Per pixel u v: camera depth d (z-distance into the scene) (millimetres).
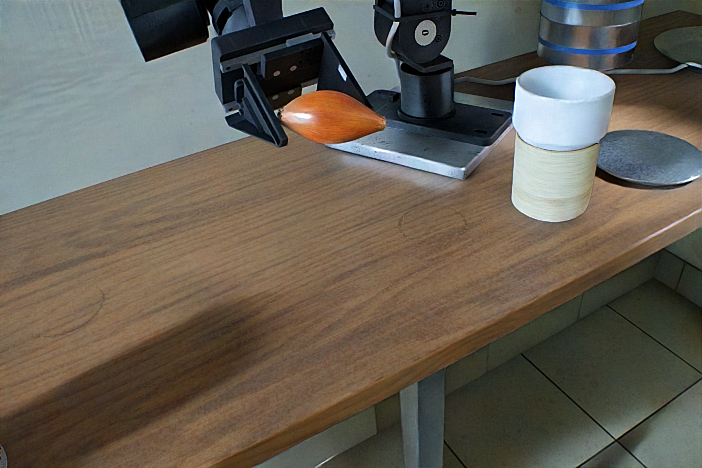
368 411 1149
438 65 602
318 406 365
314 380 383
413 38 574
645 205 516
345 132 405
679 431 1141
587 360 1317
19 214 597
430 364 400
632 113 673
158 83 637
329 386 378
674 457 1095
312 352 404
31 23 545
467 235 501
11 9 530
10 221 587
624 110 681
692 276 1411
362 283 461
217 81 466
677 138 597
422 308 431
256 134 444
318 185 593
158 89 640
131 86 624
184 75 647
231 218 555
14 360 419
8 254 537
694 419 1160
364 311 434
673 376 1255
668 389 1228
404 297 443
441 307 430
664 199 521
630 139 594
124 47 600
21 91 570
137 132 652
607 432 1159
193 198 593
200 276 485
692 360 1286
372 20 733
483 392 1271
